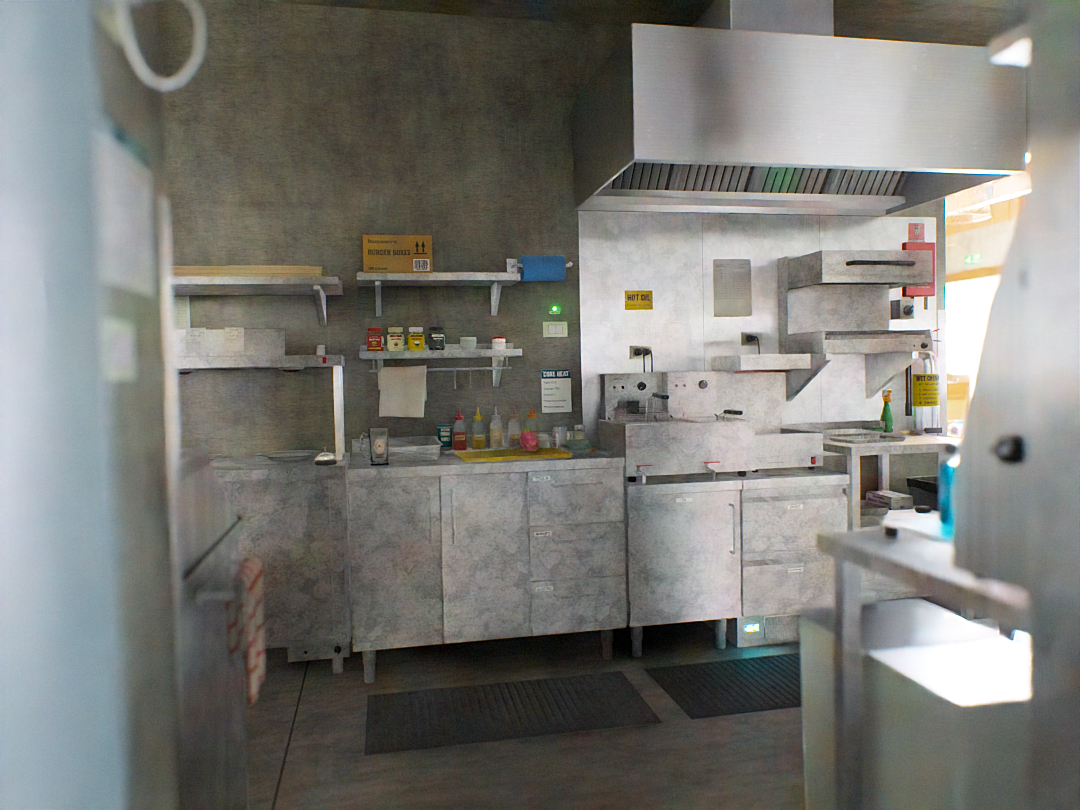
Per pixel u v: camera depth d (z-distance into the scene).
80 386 0.549
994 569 1.246
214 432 3.665
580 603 3.309
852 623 1.664
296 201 3.705
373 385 3.801
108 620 0.587
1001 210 10.994
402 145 3.793
